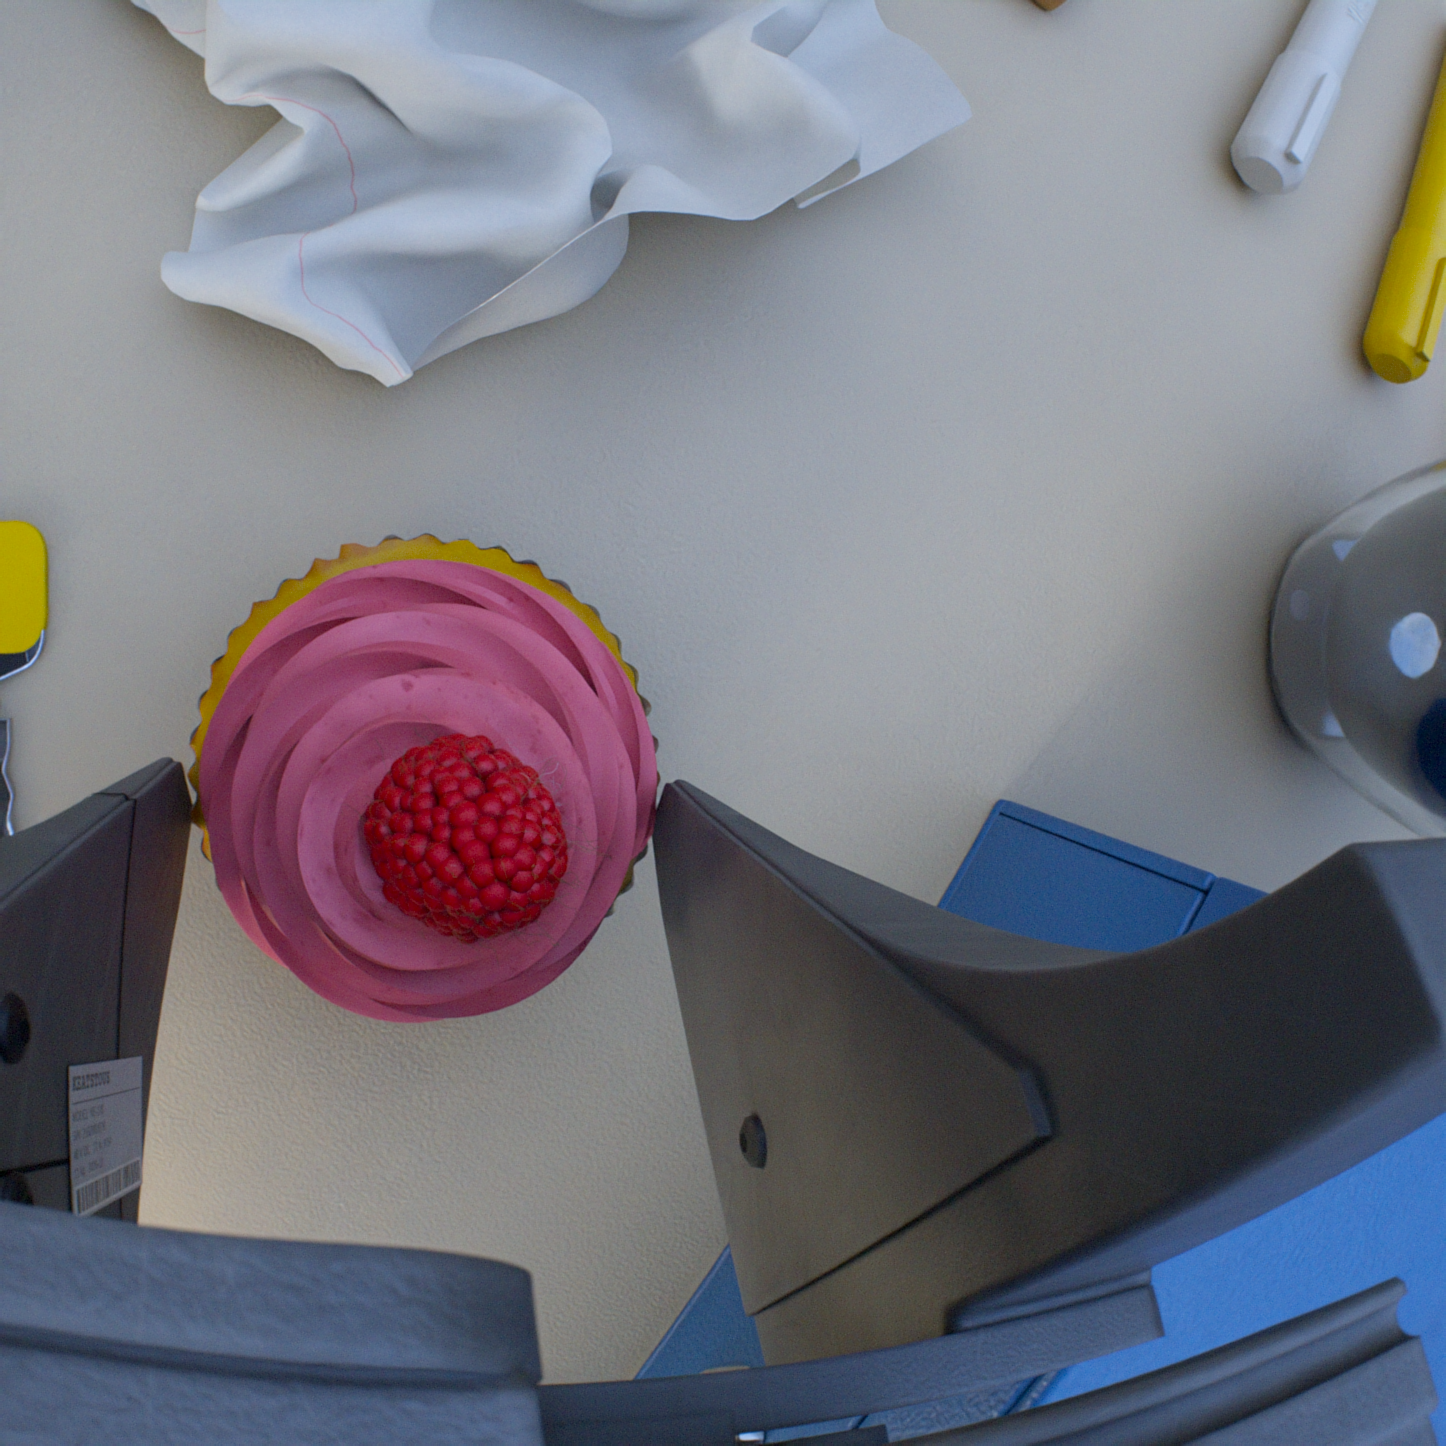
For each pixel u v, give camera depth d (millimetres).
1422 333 201
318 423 158
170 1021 161
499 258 147
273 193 141
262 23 112
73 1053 83
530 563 147
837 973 90
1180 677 210
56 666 149
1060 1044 61
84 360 145
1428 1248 136
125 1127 97
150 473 151
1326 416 216
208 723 131
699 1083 129
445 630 123
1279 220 208
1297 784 224
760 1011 108
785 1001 101
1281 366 211
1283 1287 124
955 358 188
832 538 185
